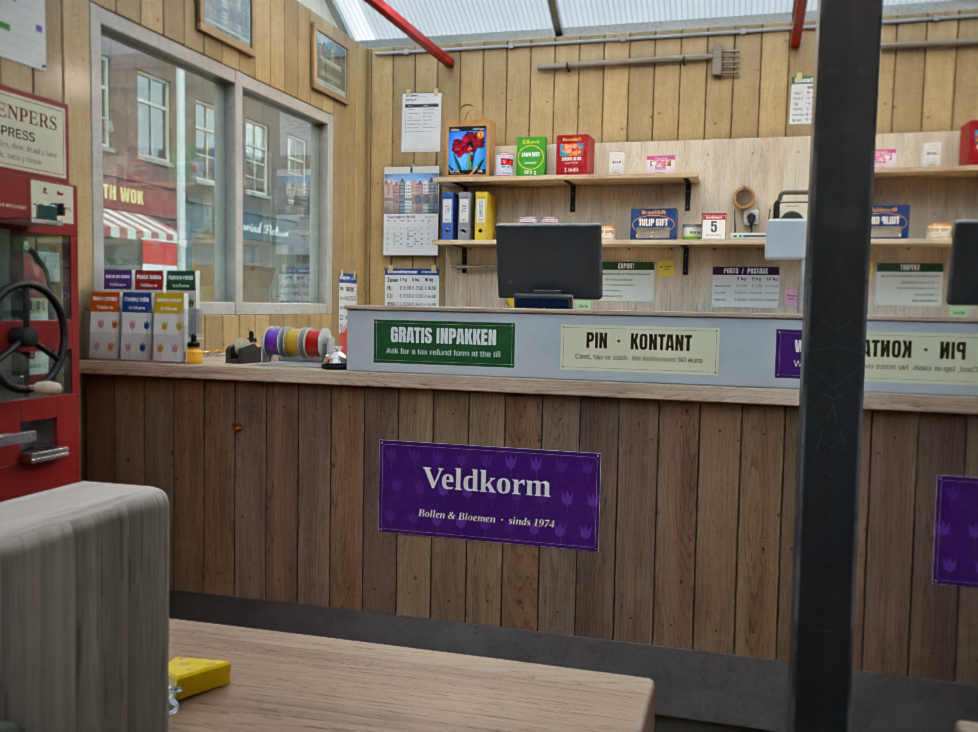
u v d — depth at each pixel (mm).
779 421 2304
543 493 2476
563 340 2411
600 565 2447
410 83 4784
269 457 2696
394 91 4810
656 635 2418
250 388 2700
